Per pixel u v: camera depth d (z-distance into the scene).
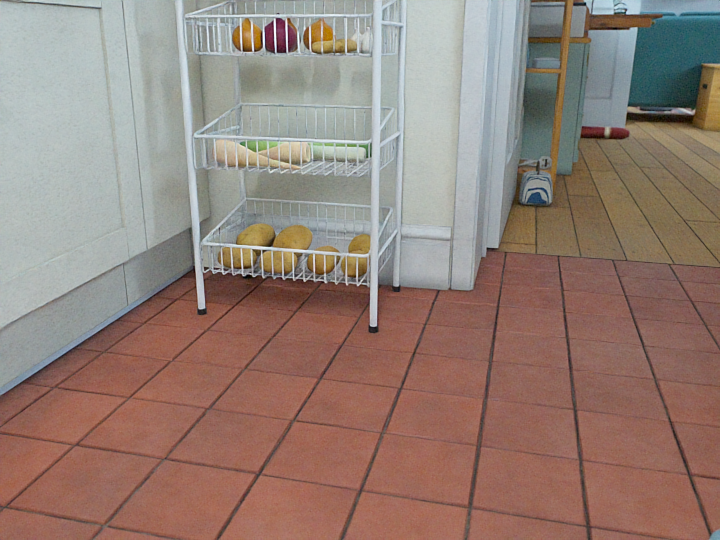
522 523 0.880
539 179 2.573
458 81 1.565
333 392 1.207
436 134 1.615
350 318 1.532
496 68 1.808
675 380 1.258
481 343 1.407
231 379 1.252
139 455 1.027
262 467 0.997
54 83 1.180
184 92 1.390
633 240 2.154
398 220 1.639
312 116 1.674
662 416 1.136
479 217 1.731
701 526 0.876
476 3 1.491
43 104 1.158
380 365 1.310
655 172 3.303
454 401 1.179
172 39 1.536
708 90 4.931
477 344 1.403
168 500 0.920
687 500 0.926
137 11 1.393
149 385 1.228
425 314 1.557
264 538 0.851
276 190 1.758
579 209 2.555
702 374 1.281
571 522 0.885
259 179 1.760
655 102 5.365
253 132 1.724
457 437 1.071
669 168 3.414
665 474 0.981
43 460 1.007
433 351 1.370
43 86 1.154
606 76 4.498
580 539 0.852
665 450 1.040
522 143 3.235
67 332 1.359
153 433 1.077
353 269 1.457
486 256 1.985
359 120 1.649
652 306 1.613
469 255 1.674
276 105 1.617
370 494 0.935
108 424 1.102
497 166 1.961
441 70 1.566
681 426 1.105
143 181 1.467
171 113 1.559
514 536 0.857
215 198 1.807
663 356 1.354
